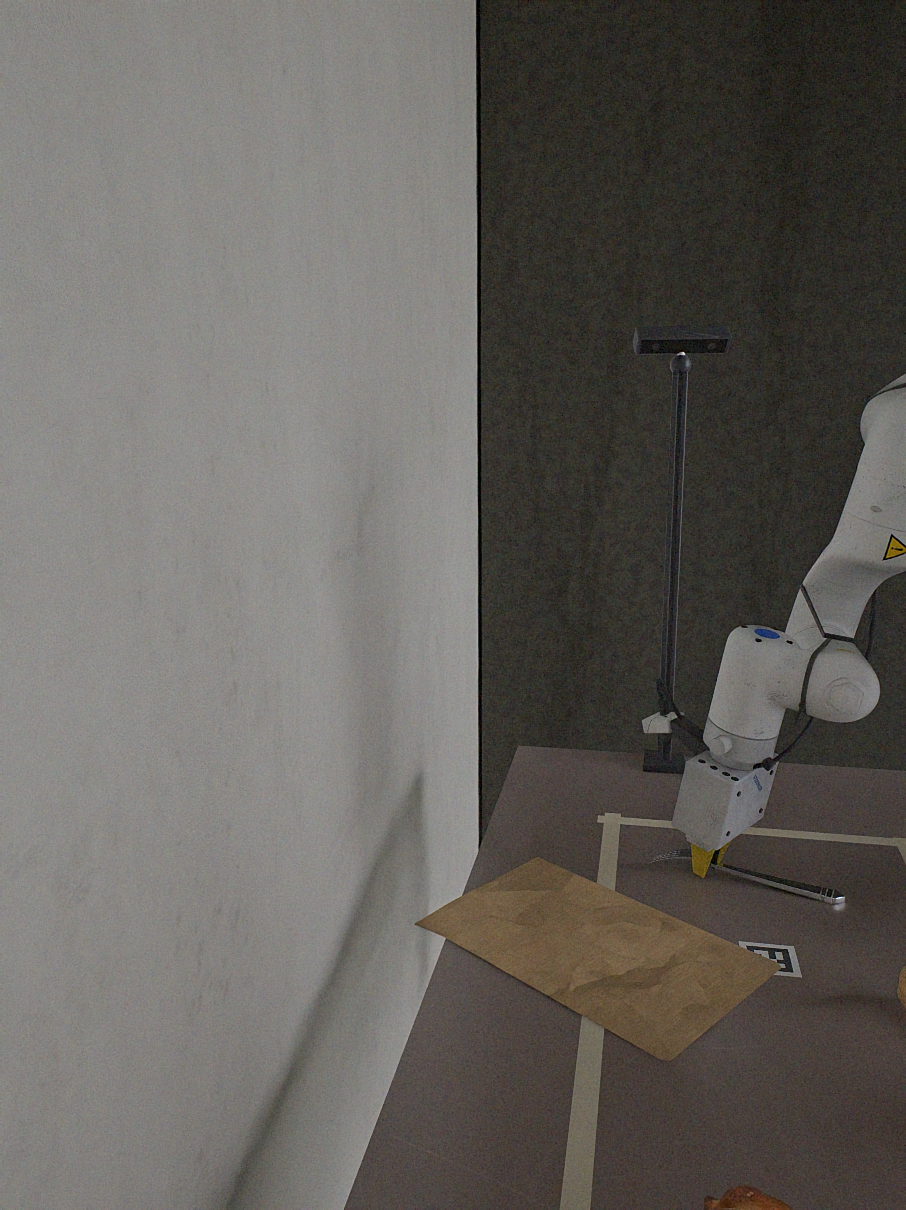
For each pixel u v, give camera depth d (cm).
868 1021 87.2
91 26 49.7
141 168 55.6
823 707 99.6
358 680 112.4
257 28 74.1
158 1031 60.4
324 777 98.4
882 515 93.6
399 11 127.4
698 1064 82.0
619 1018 87.7
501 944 99.4
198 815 66.0
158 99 57.6
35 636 45.9
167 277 59.3
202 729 66.4
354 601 109.6
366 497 114.4
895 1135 74.2
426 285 153.1
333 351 98.2
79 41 48.6
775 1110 76.8
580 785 137.9
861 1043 84.4
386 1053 134.1
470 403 213.9
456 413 191.4
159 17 57.4
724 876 112.6
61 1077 49.1
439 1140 74.1
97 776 52.0
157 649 59.1
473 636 229.8
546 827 125.2
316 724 94.9
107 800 53.2
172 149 59.6
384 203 120.8
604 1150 73.0
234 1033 73.9
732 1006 89.2
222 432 68.8
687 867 114.7
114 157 52.4
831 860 116.1
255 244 74.7
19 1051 45.3
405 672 142.2
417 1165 71.8
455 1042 85.0
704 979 93.3
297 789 89.0
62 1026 49.0
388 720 130.4
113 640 53.5
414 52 138.6
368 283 113.1
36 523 45.7
